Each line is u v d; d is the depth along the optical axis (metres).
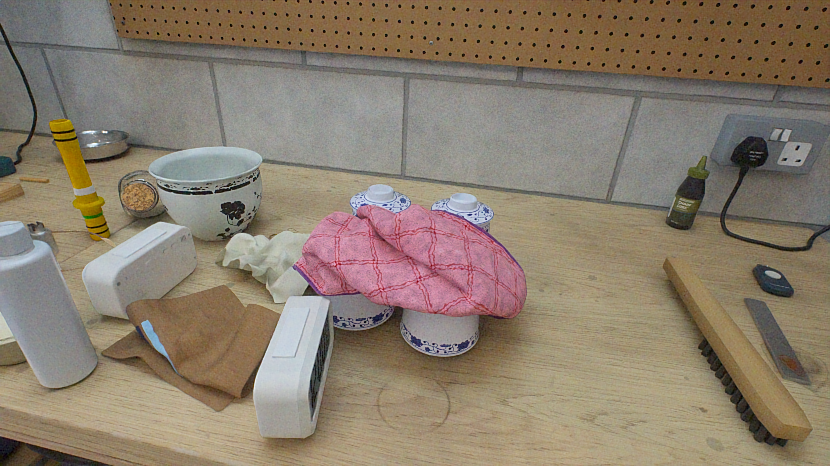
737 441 0.399
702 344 0.505
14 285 0.356
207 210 0.620
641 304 0.583
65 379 0.411
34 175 0.884
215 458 0.362
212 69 0.940
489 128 0.874
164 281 0.546
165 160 0.672
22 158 0.967
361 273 0.424
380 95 0.889
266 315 0.435
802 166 0.746
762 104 0.755
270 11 0.832
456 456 0.373
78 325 0.411
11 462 1.022
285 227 0.733
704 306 0.519
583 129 0.837
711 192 0.842
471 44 0.785
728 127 0.761
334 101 0.916
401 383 0.442
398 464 0.364
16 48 1.020
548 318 0.547
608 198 0.890
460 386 0.442
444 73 0.842
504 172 0.911
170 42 0.931
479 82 0.836
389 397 0.426
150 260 0.517
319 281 0.456
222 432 0.383
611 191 0.882
